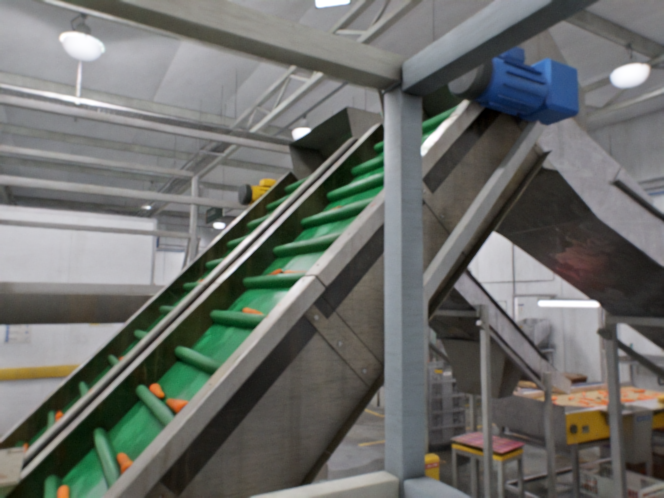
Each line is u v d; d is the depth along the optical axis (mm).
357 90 8268
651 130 9079
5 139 11148
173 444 1027
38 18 6297
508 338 3726
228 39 564
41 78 8009
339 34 6541
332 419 1283
